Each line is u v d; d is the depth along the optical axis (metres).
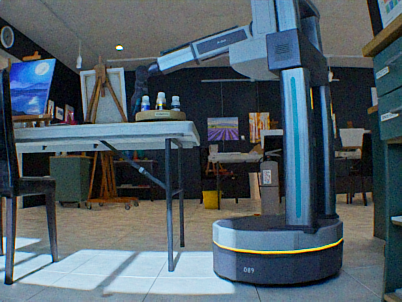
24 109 1.822
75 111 7.067
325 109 1.621
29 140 1.726
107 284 1.435
